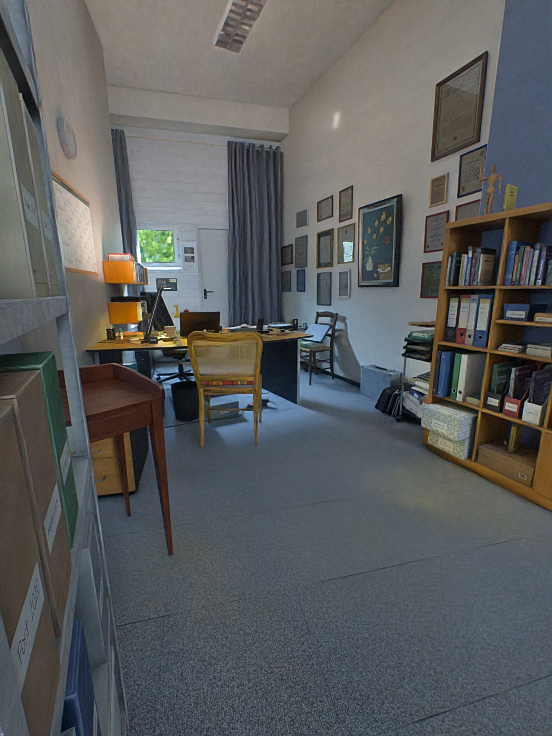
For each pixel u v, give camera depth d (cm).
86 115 299.5
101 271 319.2
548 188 195.9
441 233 293.4
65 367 70.2
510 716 95.1
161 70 413.6
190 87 448.3
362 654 111.4
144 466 230.1
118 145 469.0
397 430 288.7
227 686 102.4
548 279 176.1
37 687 26.1
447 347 238.9
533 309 186.7
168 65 404.4
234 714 95.6
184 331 323.9
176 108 466.5
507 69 208.8
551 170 193.7
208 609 127.1
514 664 108.3
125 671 106.4
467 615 124.7
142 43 368.3
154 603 129.5
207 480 213.1
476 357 220.2
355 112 375.4
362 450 252.8
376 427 295.1
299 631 118.9
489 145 222.8
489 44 244.2
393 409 316.7
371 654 111.3
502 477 202.0
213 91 457.4
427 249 308.1
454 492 200.3
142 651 112.3
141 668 107.3
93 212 304.0
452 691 101.1
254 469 226.2
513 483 196.5
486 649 112.9
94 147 319.4
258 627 120.3
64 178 237.8
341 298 432.6
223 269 559.4
